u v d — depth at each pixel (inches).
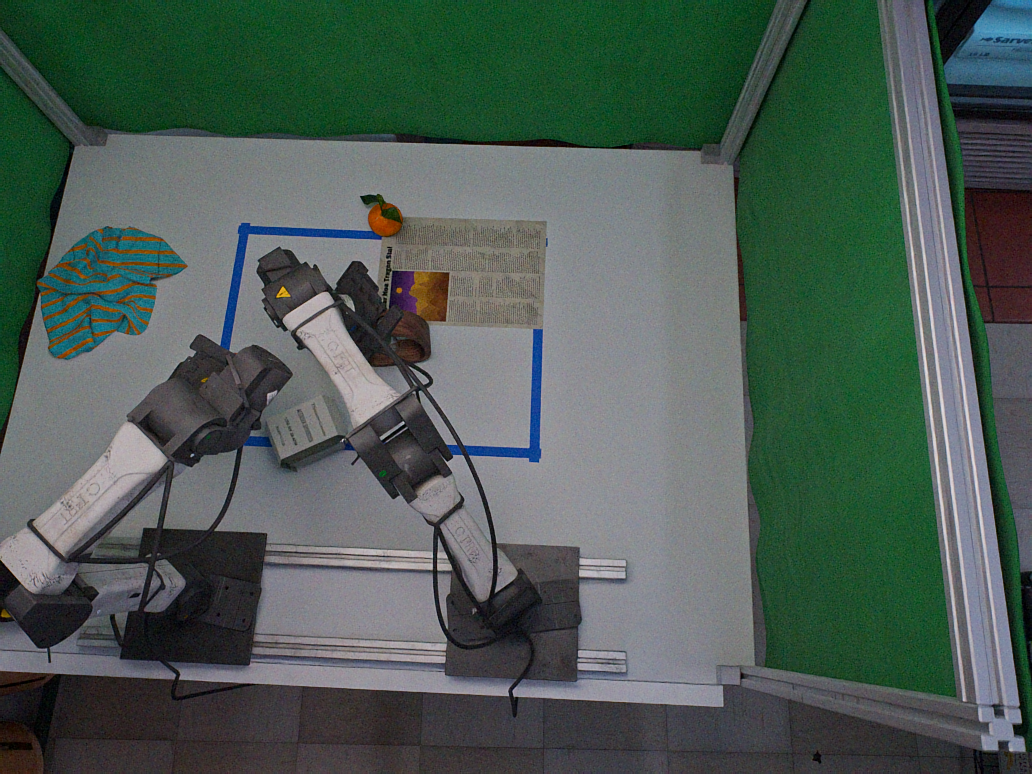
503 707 78.19
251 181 58.09
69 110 56.49
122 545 49.34
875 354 32.77
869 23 35.30
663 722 77.53
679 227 56.37
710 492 50.69
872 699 28.83
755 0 44.96
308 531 50.38
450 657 46.61
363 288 44.68
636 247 55.96
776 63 47.34
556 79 52.22
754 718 77.50
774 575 45.86
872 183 34.03
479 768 76.59
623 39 48.02
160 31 49.16
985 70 79.94
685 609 48.57
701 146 58.15
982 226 92.58
